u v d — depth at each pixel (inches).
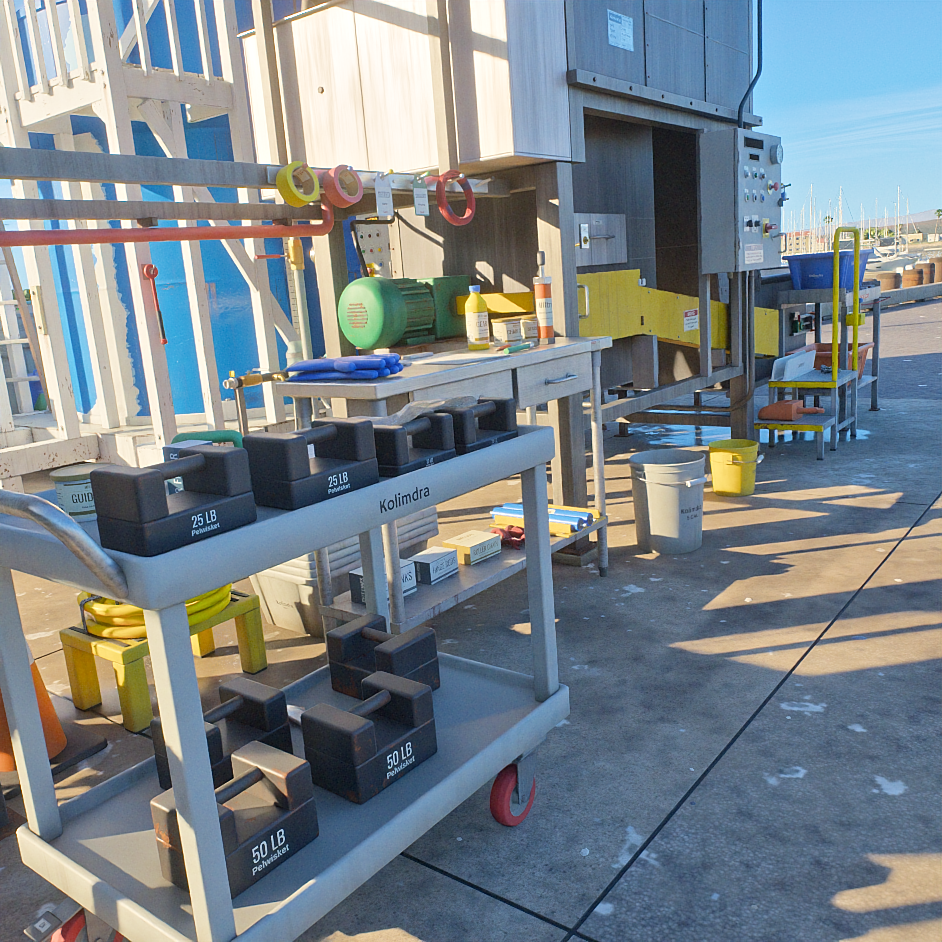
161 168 83.60
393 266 168.49
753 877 63.62
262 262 200.09
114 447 211.40
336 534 49.52
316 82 132.23
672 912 60.82
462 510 169.83
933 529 137.26
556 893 63.54
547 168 123.03
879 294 233.22
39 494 57.16
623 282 148.30
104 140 206.59
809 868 64.10
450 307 152.45
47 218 108.94
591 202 152.52
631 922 60.18
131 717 91.12
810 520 146.65
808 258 214.36
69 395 207.99
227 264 211.60
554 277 126.16
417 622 94.13
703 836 68.56
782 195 187.38
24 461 201.55
